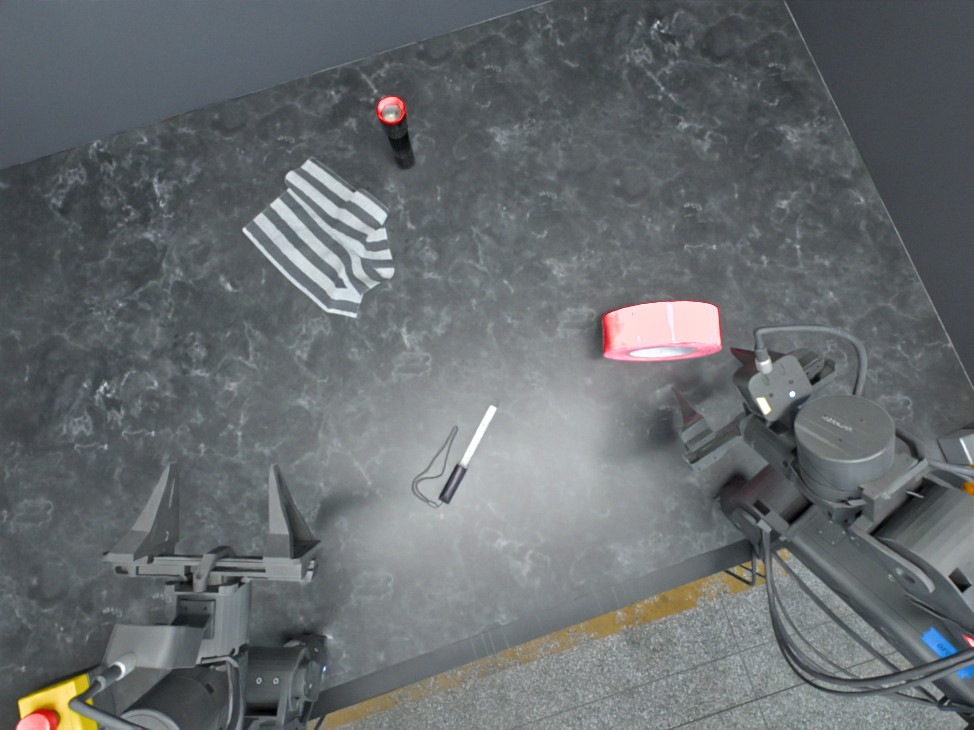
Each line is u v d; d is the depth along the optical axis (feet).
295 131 2.540
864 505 1.260
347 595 2.212
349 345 2.376
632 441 2.302
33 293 2.424
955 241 2.189
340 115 2.552
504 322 2.388
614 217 2.462
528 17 2.627
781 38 2.600
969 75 1.937
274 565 1.352
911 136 2.225
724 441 1.671
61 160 2.525
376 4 2.325
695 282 2.411
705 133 2.524
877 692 1.306
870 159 2.451
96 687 0.989
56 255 2.452
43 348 2.384
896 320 2.377
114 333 2.392
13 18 1.883
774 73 2.571
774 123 2.530
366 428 2.319
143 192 2.497
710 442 1.679
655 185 2.485
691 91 2.559
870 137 2.414
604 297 2.403
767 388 1.399
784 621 4.415
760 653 4.378
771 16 2.619
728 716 4.305
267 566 1.352
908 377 2.337
